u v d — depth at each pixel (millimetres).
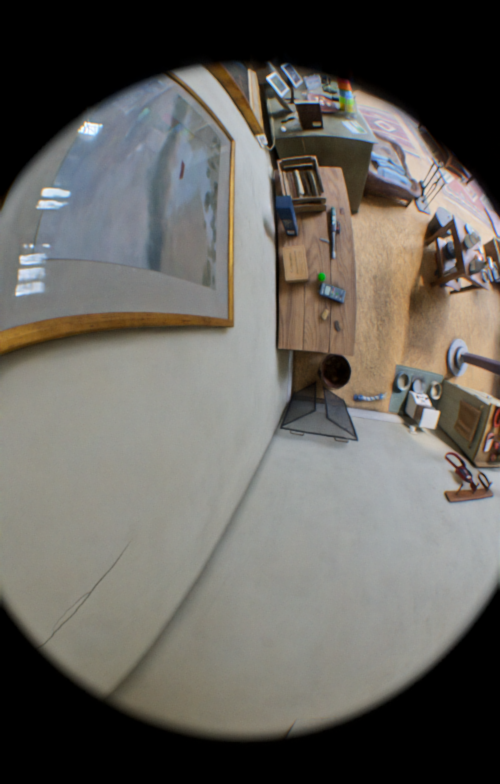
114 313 157
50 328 89
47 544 81
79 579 105
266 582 409
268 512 672
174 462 315
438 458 765
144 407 240
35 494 84
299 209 662
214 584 401
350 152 359
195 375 352
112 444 191
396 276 1075
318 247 734
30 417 88
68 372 128
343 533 533
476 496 334
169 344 273
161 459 282
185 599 343
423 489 597
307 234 729
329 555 465
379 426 1290
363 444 1075
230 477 585
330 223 656
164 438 286
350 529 542
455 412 876
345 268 717
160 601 252
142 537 234
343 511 629
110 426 187
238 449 628
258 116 246
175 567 316
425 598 165
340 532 541
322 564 440
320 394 1728
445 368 1055
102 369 169
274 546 529
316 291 820
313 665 146
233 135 238
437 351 1067
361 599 288
